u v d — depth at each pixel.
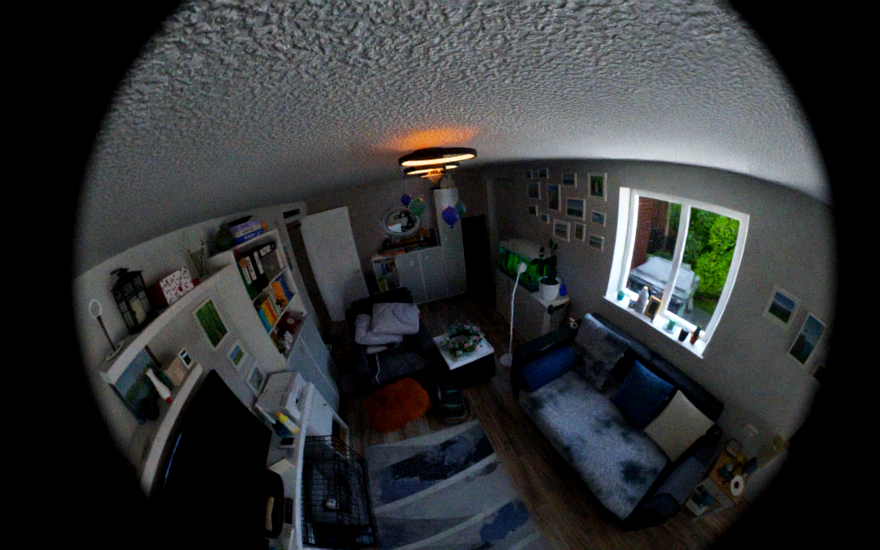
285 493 0.499
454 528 0.798
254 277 1.126
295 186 1.097
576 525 0.624
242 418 0.644
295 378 1.226
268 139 0.287
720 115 0.121
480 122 0.535
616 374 1.475
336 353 2.640
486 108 0.413
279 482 0.544
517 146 1.007
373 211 3.409
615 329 1.573
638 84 0.180
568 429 1.202
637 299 1.458
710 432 0.464
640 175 1.165
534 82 0.264
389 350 2.248
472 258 4.181
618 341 1.382
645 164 1.089
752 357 0.369
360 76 0.199
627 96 0.237
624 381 1.257
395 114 0.389
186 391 0.325
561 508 0.811
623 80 0.186
